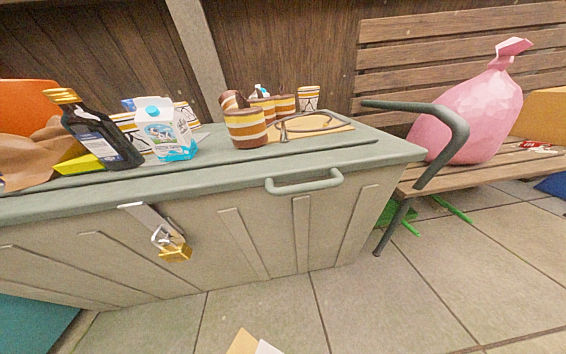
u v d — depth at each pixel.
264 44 0.569
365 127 0.397
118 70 0.556
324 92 0.708
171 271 0.437
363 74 0.552
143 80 0.586
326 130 0.359
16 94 0.325
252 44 0.565
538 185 0.871
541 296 0.501
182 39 0.498
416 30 0.482
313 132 0.356
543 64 0.589
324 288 0.578
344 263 0.615
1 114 0.321
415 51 0.511
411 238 0.710
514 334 0.439
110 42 0.508
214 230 0.340
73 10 0.457
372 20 0.455
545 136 0.547
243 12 0.508
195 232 0.334
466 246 0.656
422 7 0.568
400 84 0.558
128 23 0.487
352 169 0.265
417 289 0.548
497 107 0.359
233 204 0.294
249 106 0.293
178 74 0.587
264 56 0.591
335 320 0.501
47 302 0.486
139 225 0.294
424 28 0.482
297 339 0.473
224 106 0.505
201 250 0.387
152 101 0.251
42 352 0.460
